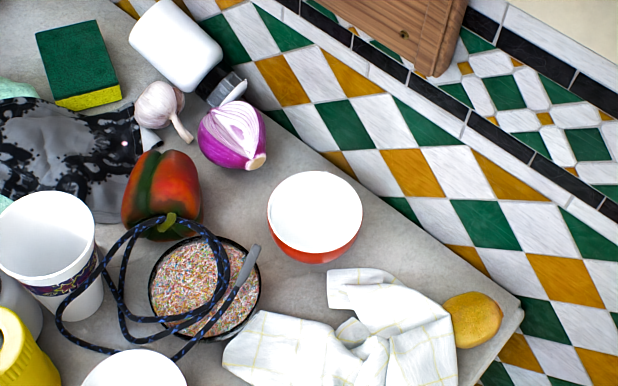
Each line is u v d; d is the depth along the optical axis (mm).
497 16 482
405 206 722
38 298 601
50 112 746
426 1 489
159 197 642
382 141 675
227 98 743
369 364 601
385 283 666
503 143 560
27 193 692
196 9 752
